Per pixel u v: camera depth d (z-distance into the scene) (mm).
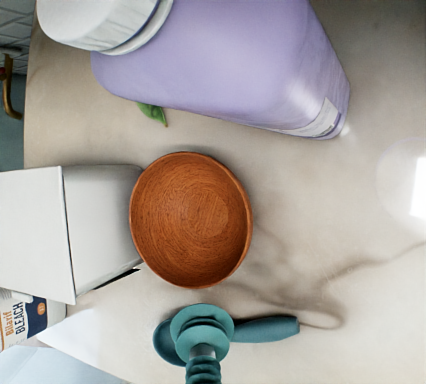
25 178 286
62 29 85
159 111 356
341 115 259
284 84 122
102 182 315
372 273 306
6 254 319
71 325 484
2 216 311
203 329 168
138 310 424
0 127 1076
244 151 333
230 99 122
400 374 310
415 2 242
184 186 349
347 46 276
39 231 290
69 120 416
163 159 310
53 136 432
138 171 370
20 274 314
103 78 139
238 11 104
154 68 115
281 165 322
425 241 282
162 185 345
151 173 326
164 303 406
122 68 121
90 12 80
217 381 147
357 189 298
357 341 322
